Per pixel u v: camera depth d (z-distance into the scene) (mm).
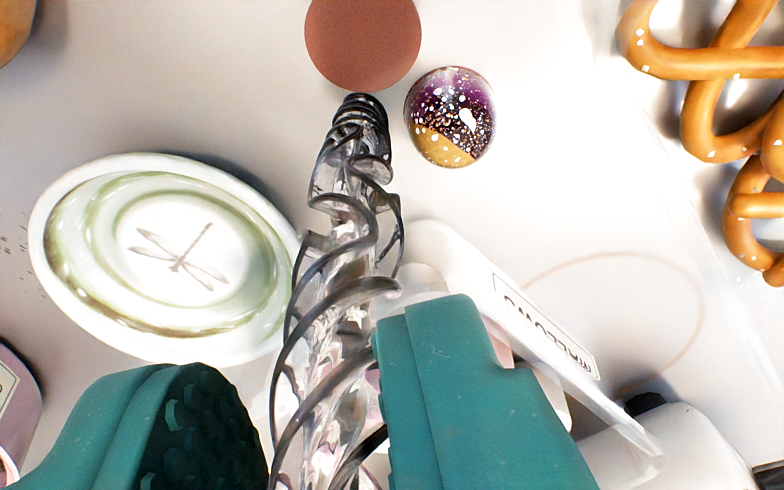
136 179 171
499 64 160
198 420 57
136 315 208
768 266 195
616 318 229
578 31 154
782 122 146
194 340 214
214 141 176
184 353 212
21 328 231
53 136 174
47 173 183
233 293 207
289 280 194
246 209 179
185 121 171
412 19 131
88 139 175
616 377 254
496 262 209
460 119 149
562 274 213
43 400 264
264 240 189
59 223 175
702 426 224
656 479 219
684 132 161
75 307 193
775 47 144
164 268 199
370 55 137
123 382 52
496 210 194
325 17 131
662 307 225
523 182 187
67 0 148
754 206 172
